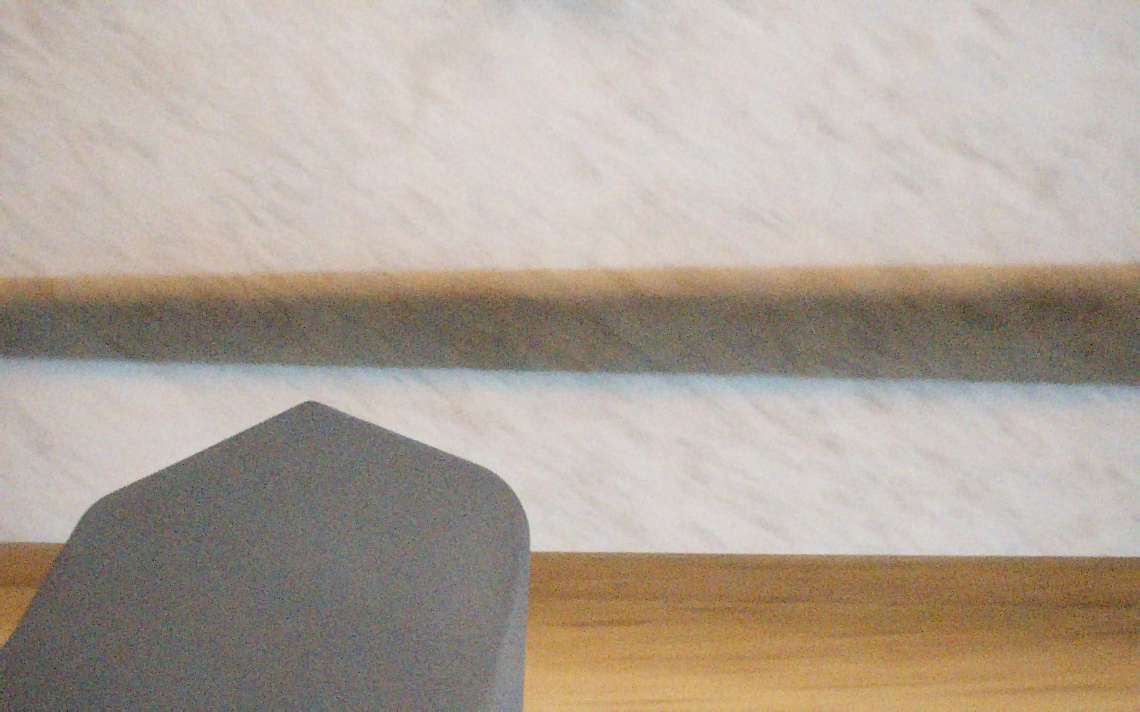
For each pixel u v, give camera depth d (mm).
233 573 166
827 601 287
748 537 385
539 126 304
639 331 340
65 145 362
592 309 340
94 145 358
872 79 268
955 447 333
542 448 387
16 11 332
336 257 358
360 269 358
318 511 176
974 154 272
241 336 397
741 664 291
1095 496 329
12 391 463
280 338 391
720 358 338
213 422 435
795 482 362
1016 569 276
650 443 370
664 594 302
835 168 286
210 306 391
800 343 325
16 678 151
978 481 338
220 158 346
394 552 172
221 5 309
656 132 295
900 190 284
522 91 299
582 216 319
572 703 308
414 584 169
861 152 281
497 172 318
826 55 267
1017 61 254
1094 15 243
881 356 319
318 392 404
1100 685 261
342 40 305
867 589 285
